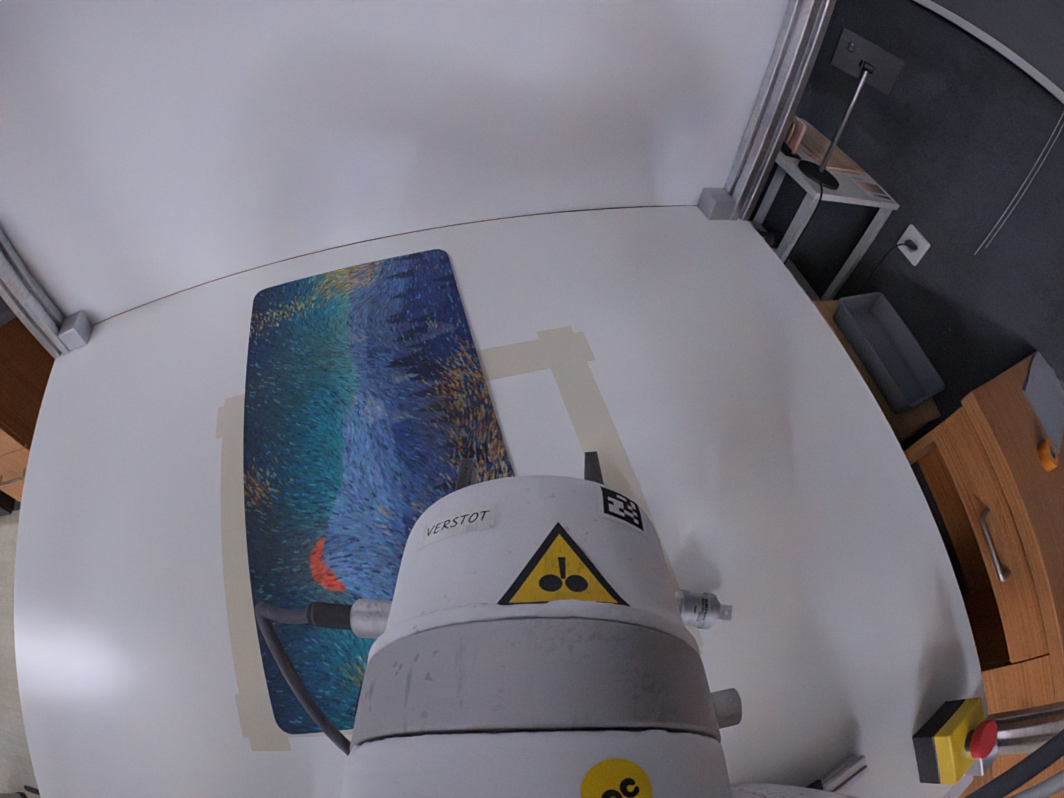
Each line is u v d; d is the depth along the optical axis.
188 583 0.299
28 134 0.197
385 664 0.071
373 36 0.311
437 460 0.377
